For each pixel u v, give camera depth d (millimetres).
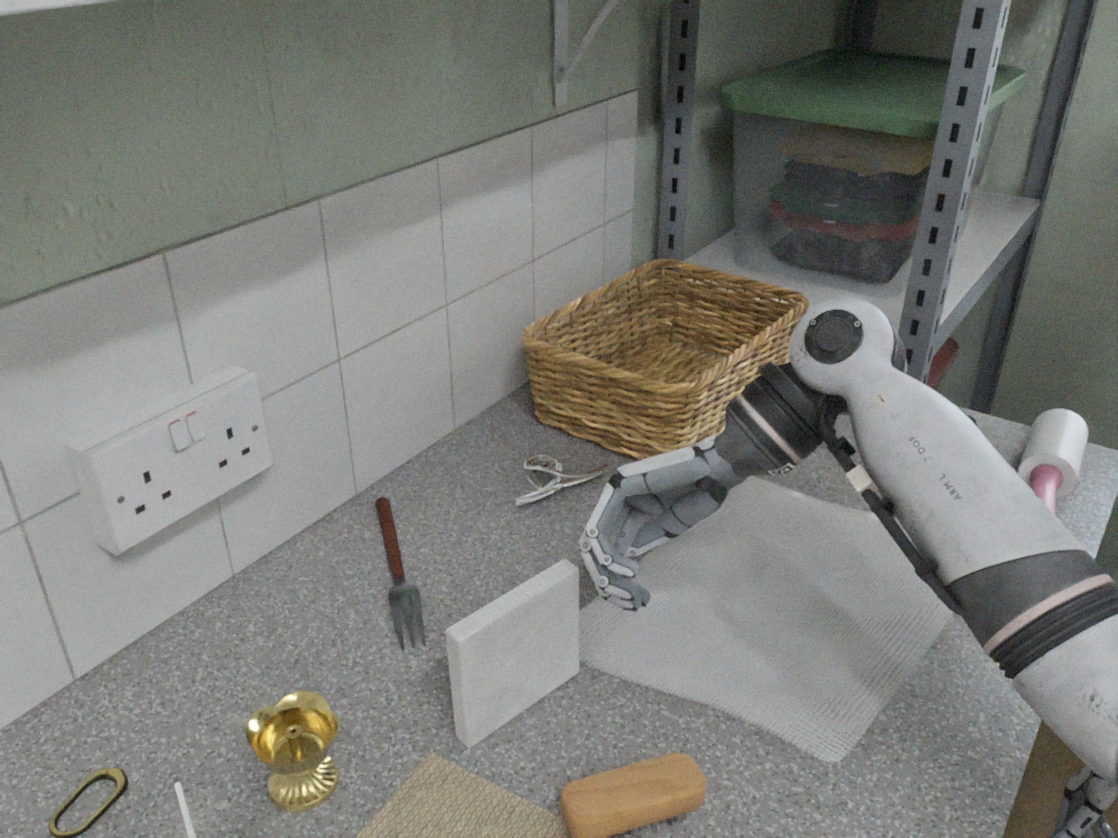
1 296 613
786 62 1528
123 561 743
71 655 729
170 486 720
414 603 789
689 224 1408
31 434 651
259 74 724
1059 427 964
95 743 687
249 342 783
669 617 795
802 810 639
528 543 886
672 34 1162
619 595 647
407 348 951
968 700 722
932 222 1079
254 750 682
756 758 676
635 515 697
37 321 631
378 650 767
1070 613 495
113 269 666
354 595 824
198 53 678
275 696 725
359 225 848
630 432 979
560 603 688
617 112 1145
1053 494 898
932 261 1097
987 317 1769
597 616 795
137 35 637
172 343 723
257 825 629
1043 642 496
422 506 936
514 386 1132
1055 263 1664
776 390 617
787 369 635
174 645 772
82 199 639
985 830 626
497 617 646
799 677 736
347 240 841
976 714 710
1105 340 1669
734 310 1276
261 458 788
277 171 764
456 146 933
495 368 1089
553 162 1066
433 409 1015
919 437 562
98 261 661
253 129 734
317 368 856
